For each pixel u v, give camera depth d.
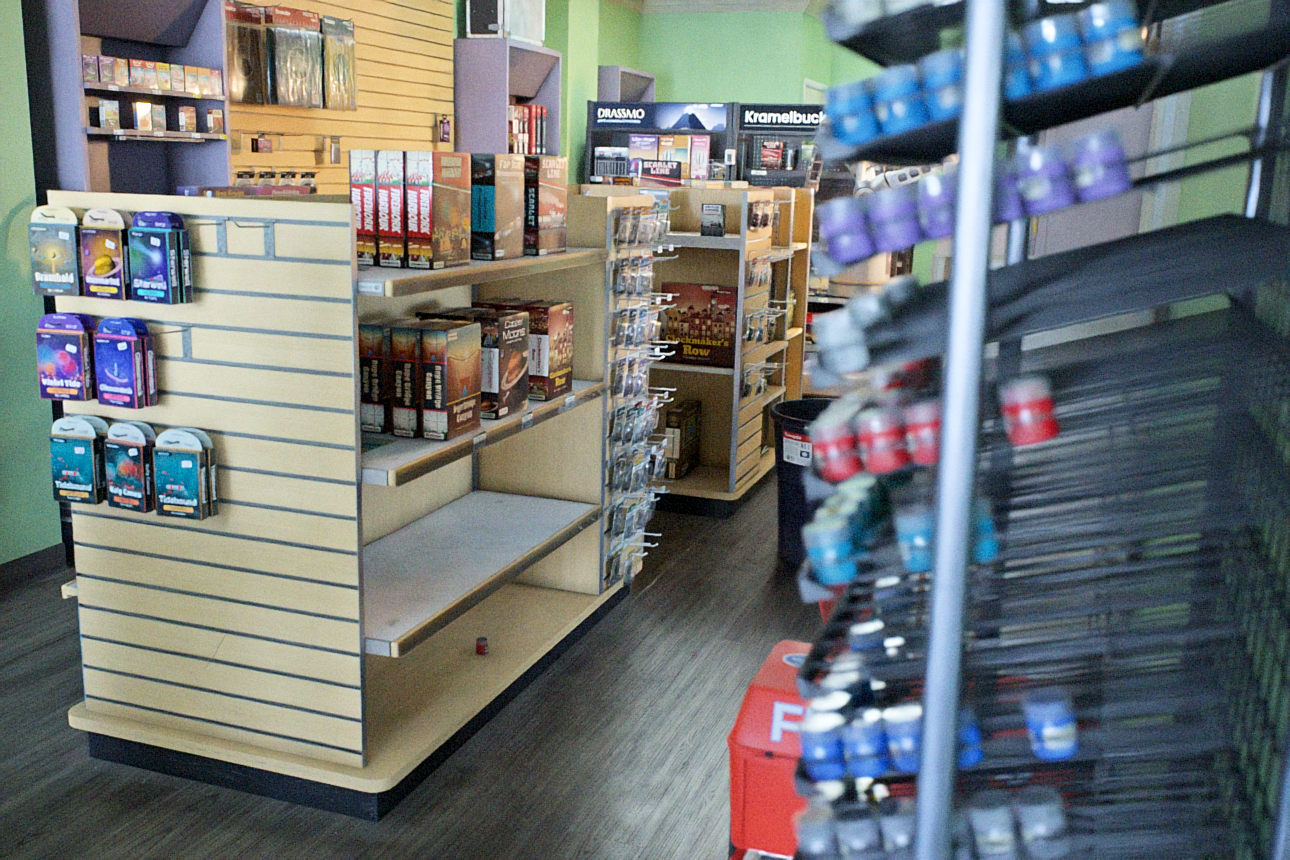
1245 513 0.813
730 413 5.436
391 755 2.758
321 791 2.748
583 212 3.593
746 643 3.799
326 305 2.498
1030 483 1.052
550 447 3.777
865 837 0.925
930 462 0.859
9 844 2.587
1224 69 1.034
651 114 7.981
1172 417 0.801
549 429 3.766
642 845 2.655
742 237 4.845
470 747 3.074
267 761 2.731
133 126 4.684
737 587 4.303
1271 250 0.751
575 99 8.222
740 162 8.261
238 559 2.699
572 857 2.601
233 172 5.321
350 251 2.454
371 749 2.784
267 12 5.250
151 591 2.800
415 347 2.805
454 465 3.746
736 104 7.778
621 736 3.157
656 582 4.329
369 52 6.223
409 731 2.876
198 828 2.670
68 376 2.657
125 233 2.543
